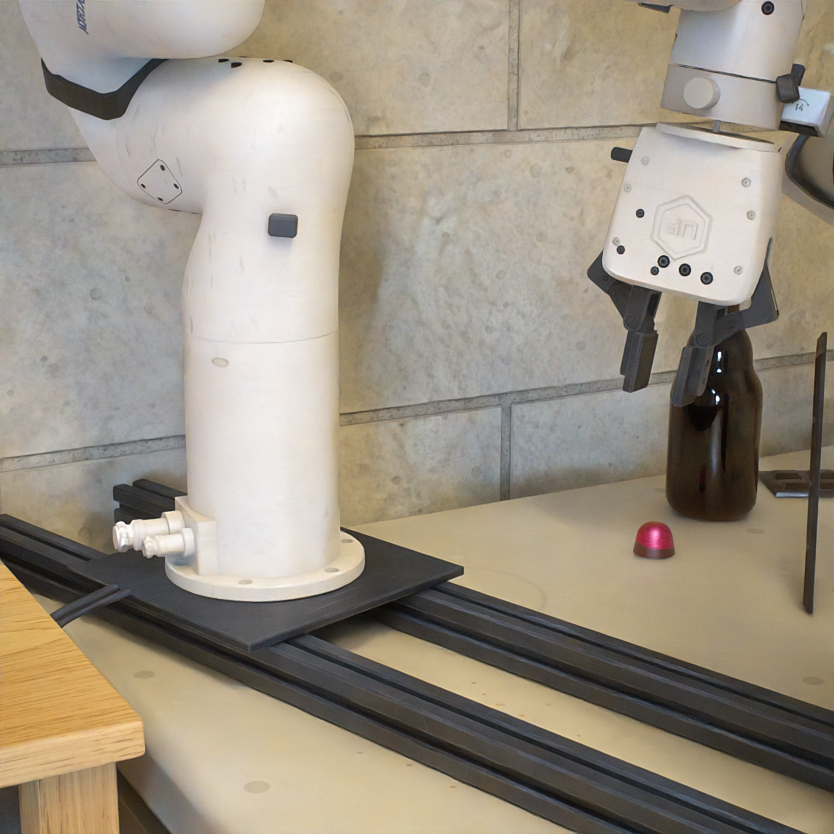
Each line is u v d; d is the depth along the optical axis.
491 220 1.342
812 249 1.524
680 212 1.005
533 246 1.368
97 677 0.817
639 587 1.087
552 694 0.919
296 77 0.906
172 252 1.210
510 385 1.389
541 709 0.899
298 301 0.933
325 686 0.876
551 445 1.425
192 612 0.940
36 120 1.138
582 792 0.757
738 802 0.796
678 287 1.011
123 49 0.902
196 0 0.856
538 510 1.250
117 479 1.230
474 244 1.339
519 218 1.355
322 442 0.968
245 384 0.938
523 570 1.118
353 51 1.245
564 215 1.376
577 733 0.870
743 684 0.859
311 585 0.963
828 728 0.808
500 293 1.362
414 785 0.812
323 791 0.805
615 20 1.357
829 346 1.563
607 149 1.383
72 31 0.910
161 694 0.916
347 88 1.250
